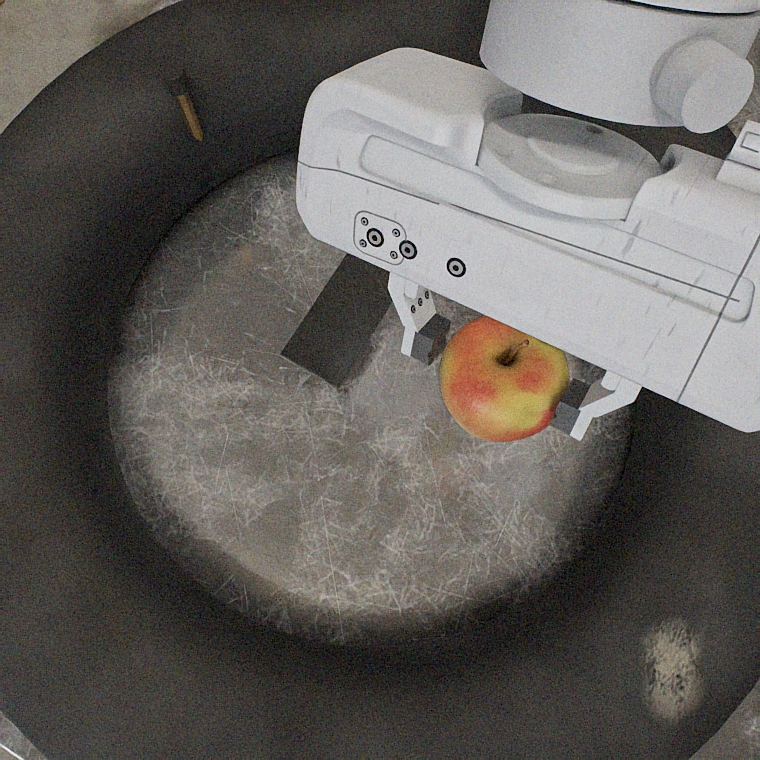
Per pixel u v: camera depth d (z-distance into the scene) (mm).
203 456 402
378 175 252
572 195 203
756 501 313
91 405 352
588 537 395
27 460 313
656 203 203
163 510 392
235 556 387
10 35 1461
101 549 309
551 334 248
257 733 282
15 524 302
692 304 216
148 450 402
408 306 288
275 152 432
